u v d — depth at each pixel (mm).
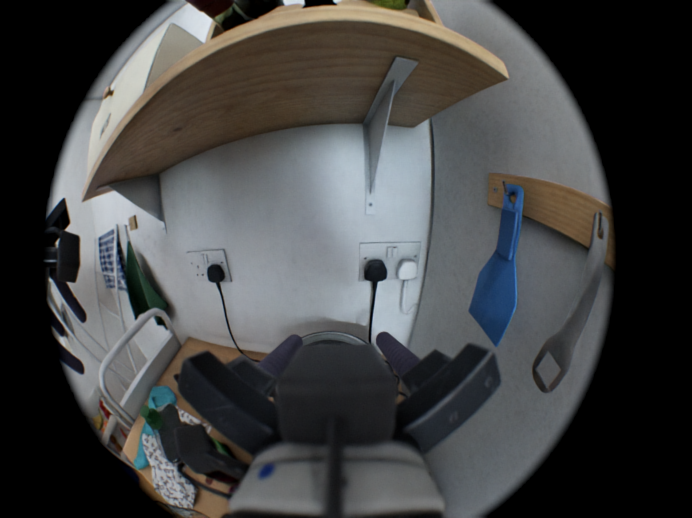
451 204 265
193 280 445
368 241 385
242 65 88
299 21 53
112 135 62
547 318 70
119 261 400
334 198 357
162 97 73
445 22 79
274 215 372
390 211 360
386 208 359
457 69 77
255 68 99
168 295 479
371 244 379
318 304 447
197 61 58
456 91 115
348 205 360
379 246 380
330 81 144
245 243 397
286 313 462
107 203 345
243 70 96
